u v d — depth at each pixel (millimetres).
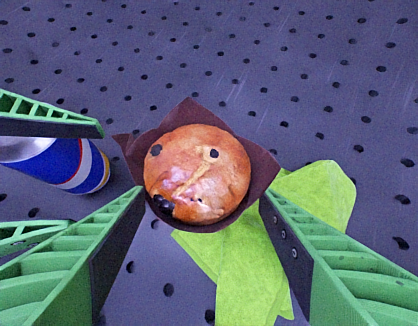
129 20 477
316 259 72
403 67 372
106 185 312
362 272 68
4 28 469
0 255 122
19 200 310
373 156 308
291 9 460
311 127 335
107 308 248
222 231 270
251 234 257
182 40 440
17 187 319
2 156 199
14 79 412
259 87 375
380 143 317
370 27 418
